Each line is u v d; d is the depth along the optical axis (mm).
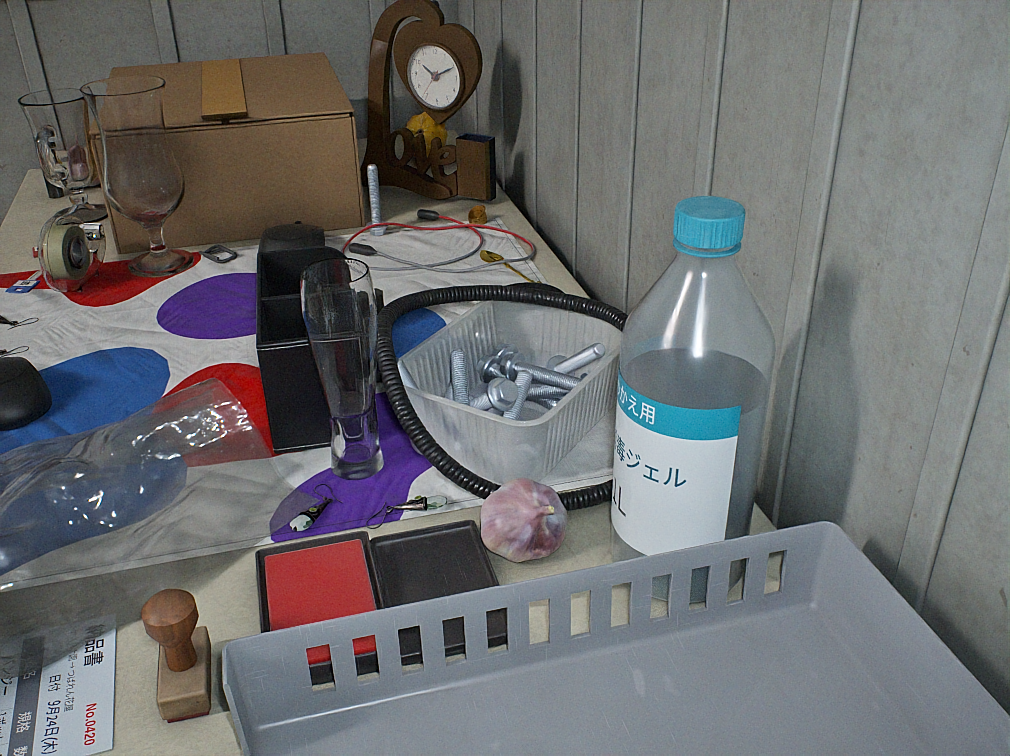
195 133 1039
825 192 568
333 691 514
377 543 639
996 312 448
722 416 517
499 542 609
